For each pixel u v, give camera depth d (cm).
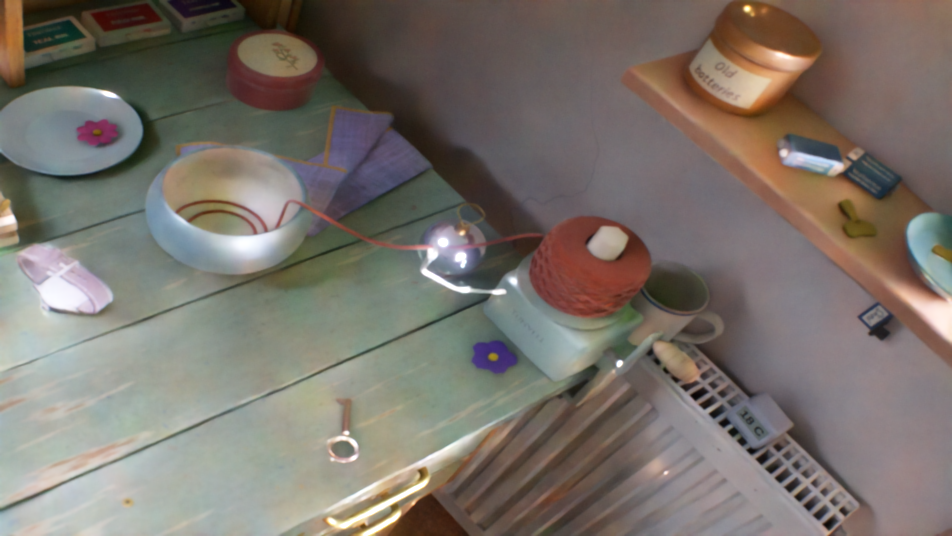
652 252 102.5
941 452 85.5
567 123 103.0
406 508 129.2
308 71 96.9
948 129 71.5
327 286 85.9
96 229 82.7
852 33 73.8
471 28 107.1
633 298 92.7
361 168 96.6
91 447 69.5
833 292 87.2
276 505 70.9
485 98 110.9
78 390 72.2
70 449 68.9
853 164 73.2
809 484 91.5
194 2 104.6
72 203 83.8
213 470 71.3
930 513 89.4
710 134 73.0
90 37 96.2
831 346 90.1
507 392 83.8
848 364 89.5
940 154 73.0
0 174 83.5
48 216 82.1
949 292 64.9
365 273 88.1
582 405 107.4
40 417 69.8
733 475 93.6
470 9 105.7
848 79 76.1
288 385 78.3
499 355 85.7
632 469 106.6
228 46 103.8
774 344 95.5
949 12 66.9
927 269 68.2
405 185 97.1
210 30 104.8
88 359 74.2
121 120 90.9
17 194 82.6
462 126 116.4
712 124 73.7
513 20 101.6
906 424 87.3
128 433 71.2
